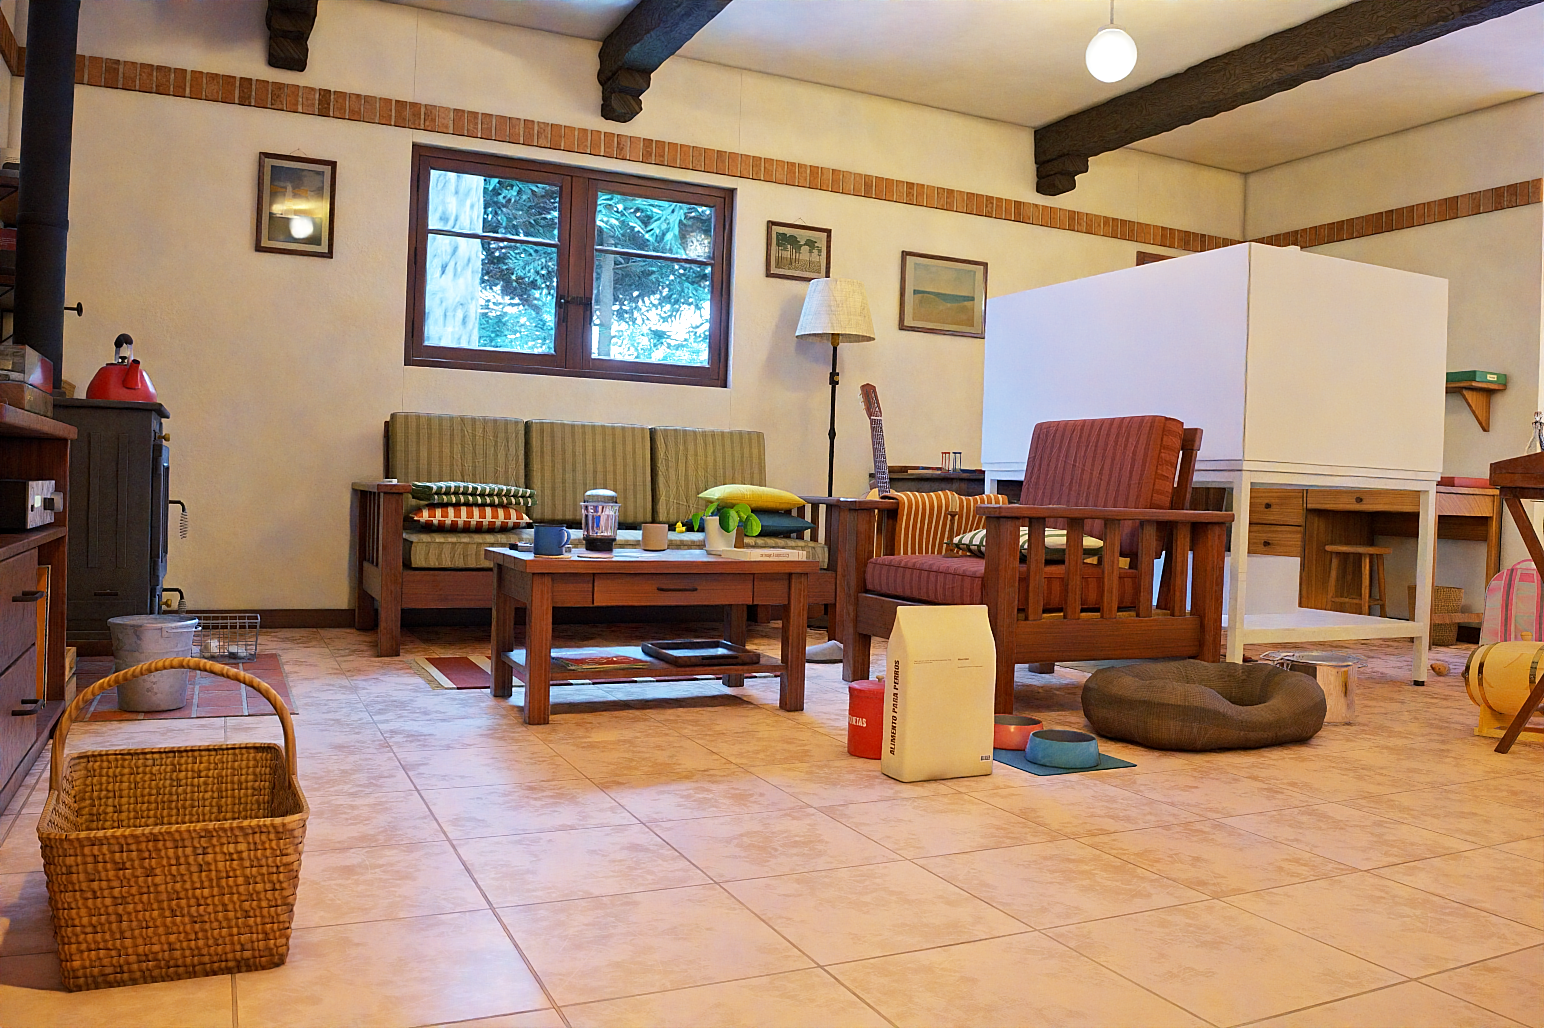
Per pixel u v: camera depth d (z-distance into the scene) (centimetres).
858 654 389.3
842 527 485.9
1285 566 434.9
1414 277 405.3
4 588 187.6
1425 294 408.1
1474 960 159.2
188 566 460.3
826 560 485.7
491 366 514.4
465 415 485.7
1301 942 166.0
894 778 258.7
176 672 300.1
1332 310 387.7
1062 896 184.3
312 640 444.0
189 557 460.3
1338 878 195.5
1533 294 536.2
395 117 486.5
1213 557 351.1
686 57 542.2
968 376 615.4
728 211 559.9
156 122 449.4
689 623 546.8
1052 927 170.6
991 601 319.8
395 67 487.5
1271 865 202.3
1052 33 497.4
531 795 234.7
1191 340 393.3
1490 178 555.8
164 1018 130.1
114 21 441.3
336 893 173.9
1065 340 453.2
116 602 311.9
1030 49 516.7
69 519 306.8
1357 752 299.1
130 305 448.1
